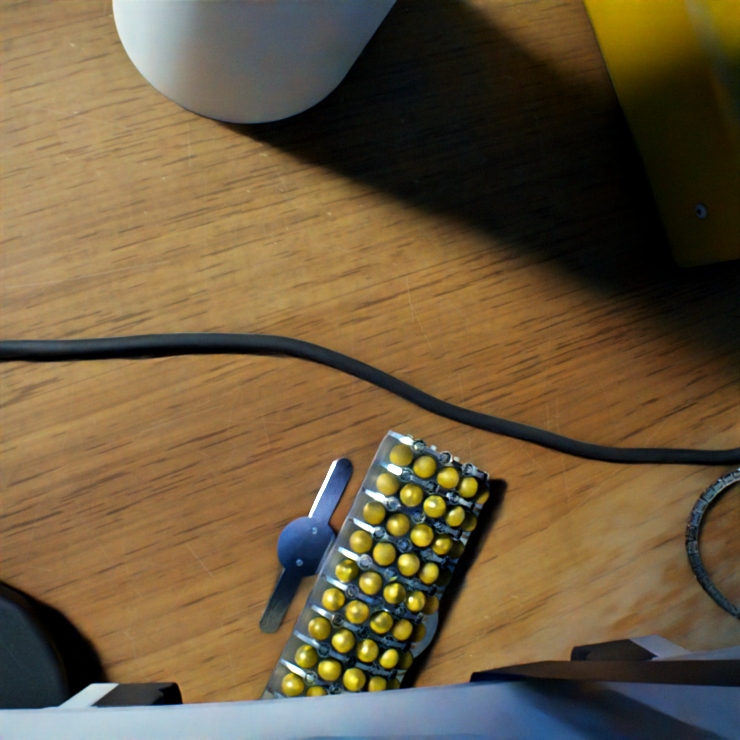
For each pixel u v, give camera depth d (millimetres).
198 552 209
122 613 203
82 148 200
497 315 233
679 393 252
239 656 212
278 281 215
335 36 161
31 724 67
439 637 228
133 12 171
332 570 216
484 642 232
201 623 209
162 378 206
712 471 256
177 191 207
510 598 235
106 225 202
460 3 230
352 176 220
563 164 239
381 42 223
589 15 236
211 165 209
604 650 114
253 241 213
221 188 210
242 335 208
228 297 211
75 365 200
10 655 184
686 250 235
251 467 213
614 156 245
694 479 254
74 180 199
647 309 248
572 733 55
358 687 207
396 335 224
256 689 213
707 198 218
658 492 250
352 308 221
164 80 195
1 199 194
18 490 196
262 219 213
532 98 236
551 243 238
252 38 155
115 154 202
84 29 200
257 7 142
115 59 202
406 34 225
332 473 218
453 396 229
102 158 201
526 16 236
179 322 207
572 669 61
